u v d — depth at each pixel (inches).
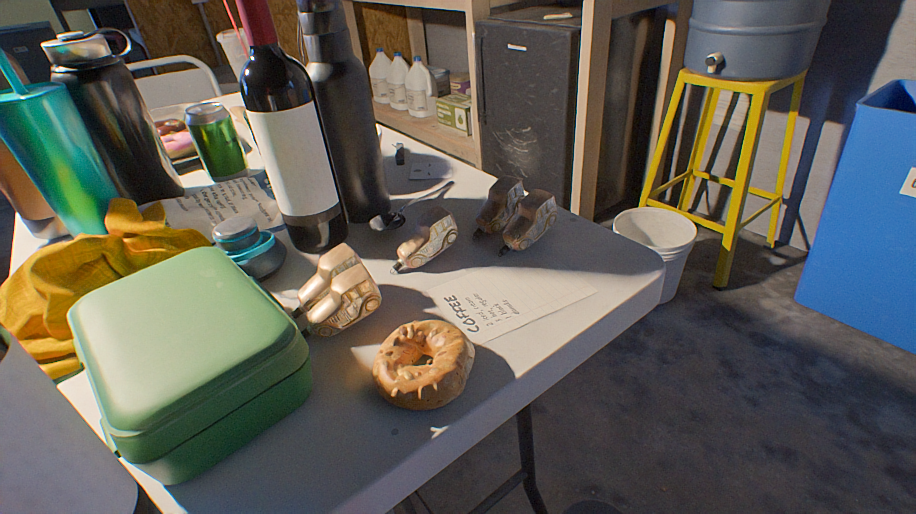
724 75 51.22
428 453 14.00
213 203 24.58
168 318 14.91
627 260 20.36
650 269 19.72
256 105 18.71
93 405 15.99
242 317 14.66
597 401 48.78
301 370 14.40
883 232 47.87
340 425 14.55
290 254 22.88
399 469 13.41
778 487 40.19
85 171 22.88
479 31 68.86
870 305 51.80
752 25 47.60
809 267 55.28
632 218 62.43
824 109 58.43
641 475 41.98
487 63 70.26
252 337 13.87
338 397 15.45
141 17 84.88
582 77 58.03
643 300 19.16
